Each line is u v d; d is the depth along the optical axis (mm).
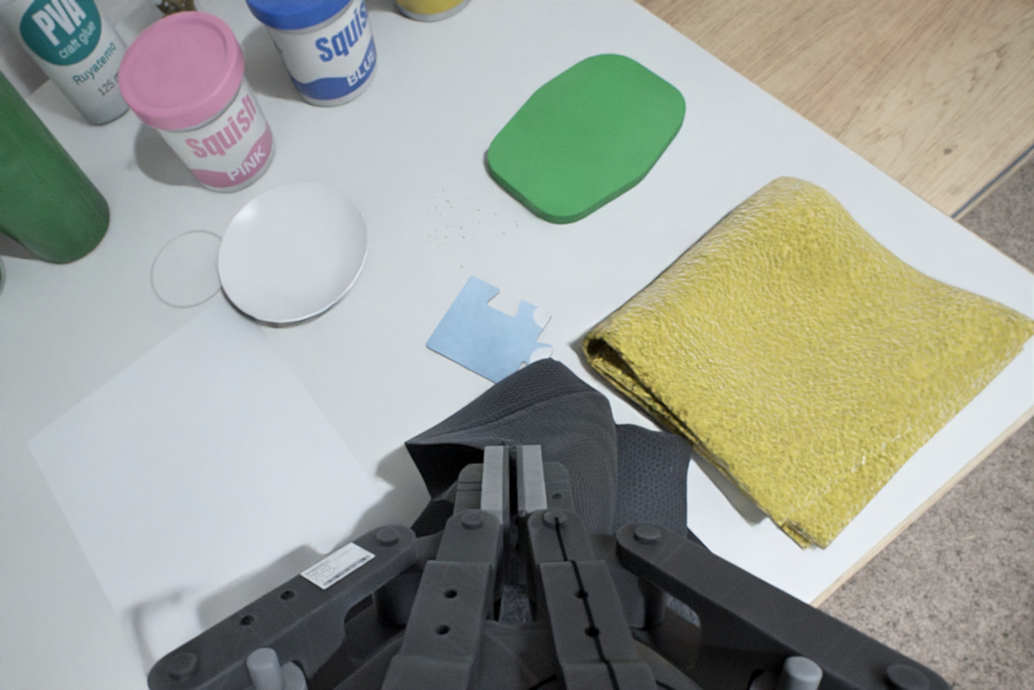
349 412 314
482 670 96
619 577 122
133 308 352
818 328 273
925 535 907
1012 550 884
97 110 377
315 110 363
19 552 327
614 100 322
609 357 287
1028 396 263
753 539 268
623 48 338
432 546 134
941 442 264
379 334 322
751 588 106
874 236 290
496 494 144
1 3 313
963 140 562
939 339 258
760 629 98
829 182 300
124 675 301
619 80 324
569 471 196
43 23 326
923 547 904
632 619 126
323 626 114
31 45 334
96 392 341
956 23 590
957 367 254
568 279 311
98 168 381
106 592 312
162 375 337
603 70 327
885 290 271
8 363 357
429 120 348
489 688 93
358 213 328
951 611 879
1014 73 569
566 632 94
